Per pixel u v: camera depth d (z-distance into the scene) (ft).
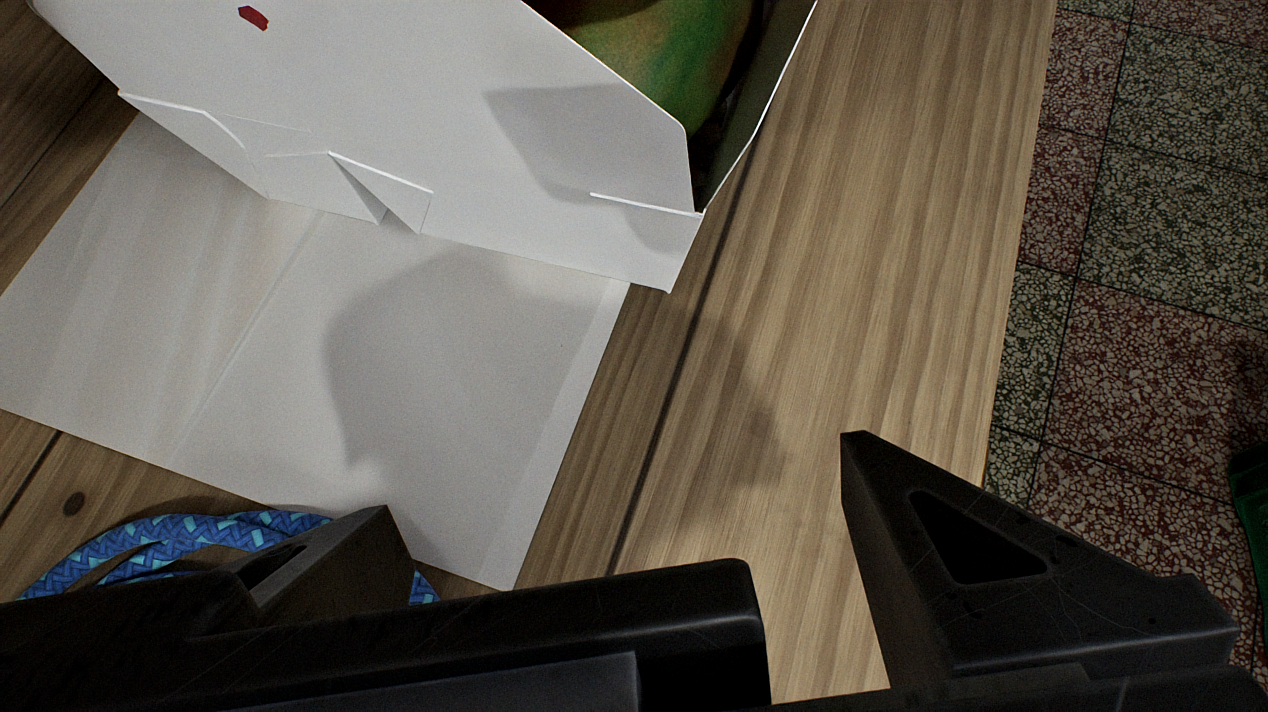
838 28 1.181
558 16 0.746
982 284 0.976
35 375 1.031
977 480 0.874
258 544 0.860
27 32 1.129
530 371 0.973
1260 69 4.531
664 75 0.760
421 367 0.988
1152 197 4.224
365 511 0.415
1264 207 4.141
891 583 0.353
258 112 0.843
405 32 0.627
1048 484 3.613
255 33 0.695
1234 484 3.522
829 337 0.962
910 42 1.157
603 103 0.637
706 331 0.979
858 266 1.001
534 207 0.868
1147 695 0.184
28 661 0.253
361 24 0.634
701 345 0.972
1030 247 4.154
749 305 0.990
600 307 1.004
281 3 0.640
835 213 1.039
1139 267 4.051
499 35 0.594
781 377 0.944
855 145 1.084
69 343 1.048
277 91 0.785
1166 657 0.285
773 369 0.950
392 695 0.228
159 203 1.140
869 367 0.940
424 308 1.025
